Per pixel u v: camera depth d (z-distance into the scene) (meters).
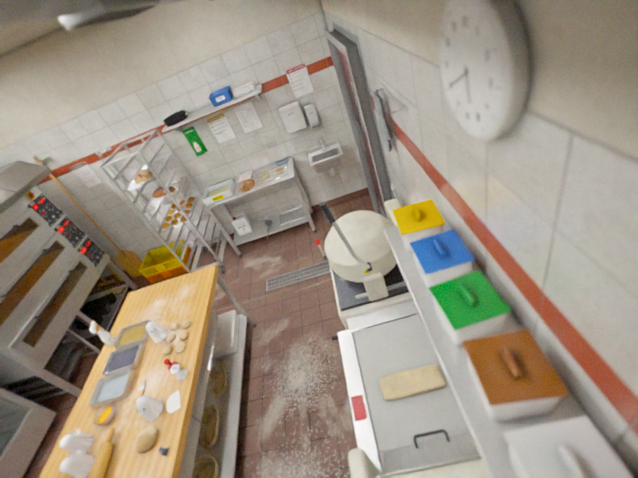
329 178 4.178
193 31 3.065
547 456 0.591
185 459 1.732
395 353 1.573
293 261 3.853
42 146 3.623
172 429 1.766
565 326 0.680
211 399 2.591
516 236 0.762
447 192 1.172
